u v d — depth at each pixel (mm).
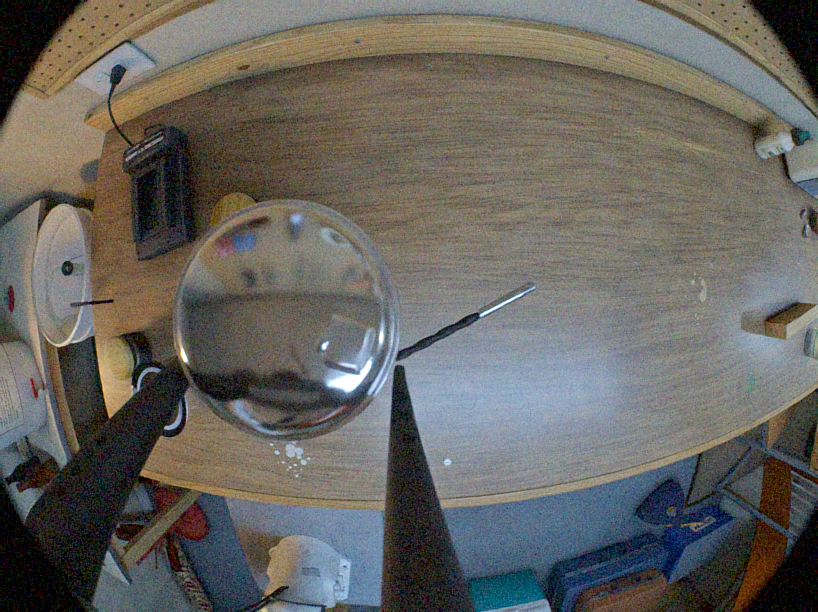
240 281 94
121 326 431
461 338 431
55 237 528
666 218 422
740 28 170
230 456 442
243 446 440
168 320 430
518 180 420
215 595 1440
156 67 326
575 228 423
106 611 594
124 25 187
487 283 427
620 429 439
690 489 1389
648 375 435
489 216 423
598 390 436
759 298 428
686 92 398
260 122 415
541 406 436
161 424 90
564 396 436
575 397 436
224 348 92
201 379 94
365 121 415
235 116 414
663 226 422
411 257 426
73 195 667
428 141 417
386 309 103
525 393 435
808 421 1390
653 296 428
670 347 432
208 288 94
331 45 371
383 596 53
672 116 411
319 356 96
